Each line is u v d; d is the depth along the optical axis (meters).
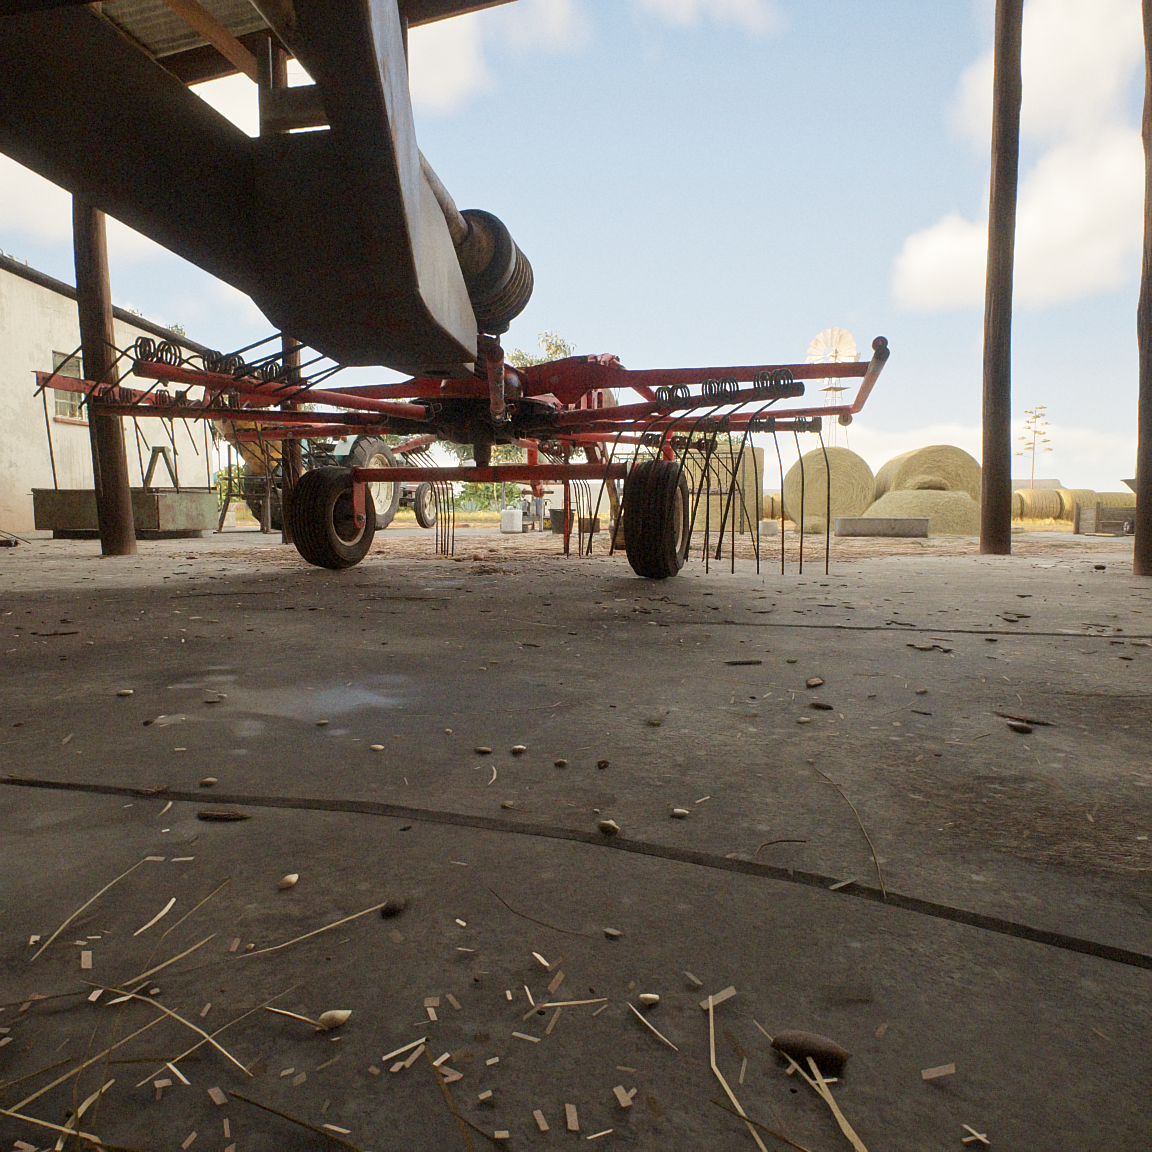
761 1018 0.324
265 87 0.852
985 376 4.212
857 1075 0.292
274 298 0.863
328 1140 0.260
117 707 0.838
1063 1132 0.265
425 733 0.744
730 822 0.531
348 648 1.211
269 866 0.462
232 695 0.893
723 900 0.424
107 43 0.677
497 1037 0.312
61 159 0.650
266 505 7.957
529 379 2.898
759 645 1.246
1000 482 4.192
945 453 9.706
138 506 5.990
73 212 3.618
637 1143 0.260
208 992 0.340
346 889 0.434
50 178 0.677
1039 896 0.430
